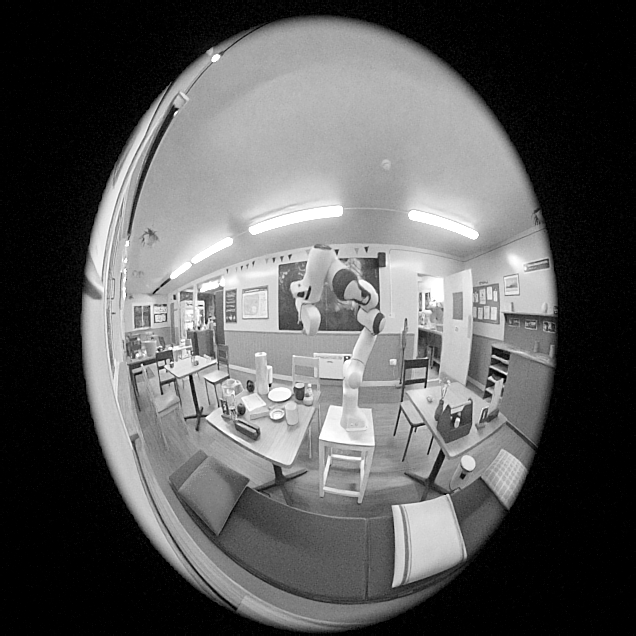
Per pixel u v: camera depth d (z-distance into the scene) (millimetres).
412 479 807
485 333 1502
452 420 504
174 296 4250
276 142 721
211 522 226
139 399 961
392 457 1137
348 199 1482
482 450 547
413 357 2578
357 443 739
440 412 573
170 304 4642
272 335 3216
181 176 575
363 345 849
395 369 2676
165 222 939
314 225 2105
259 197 1338
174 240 1411
